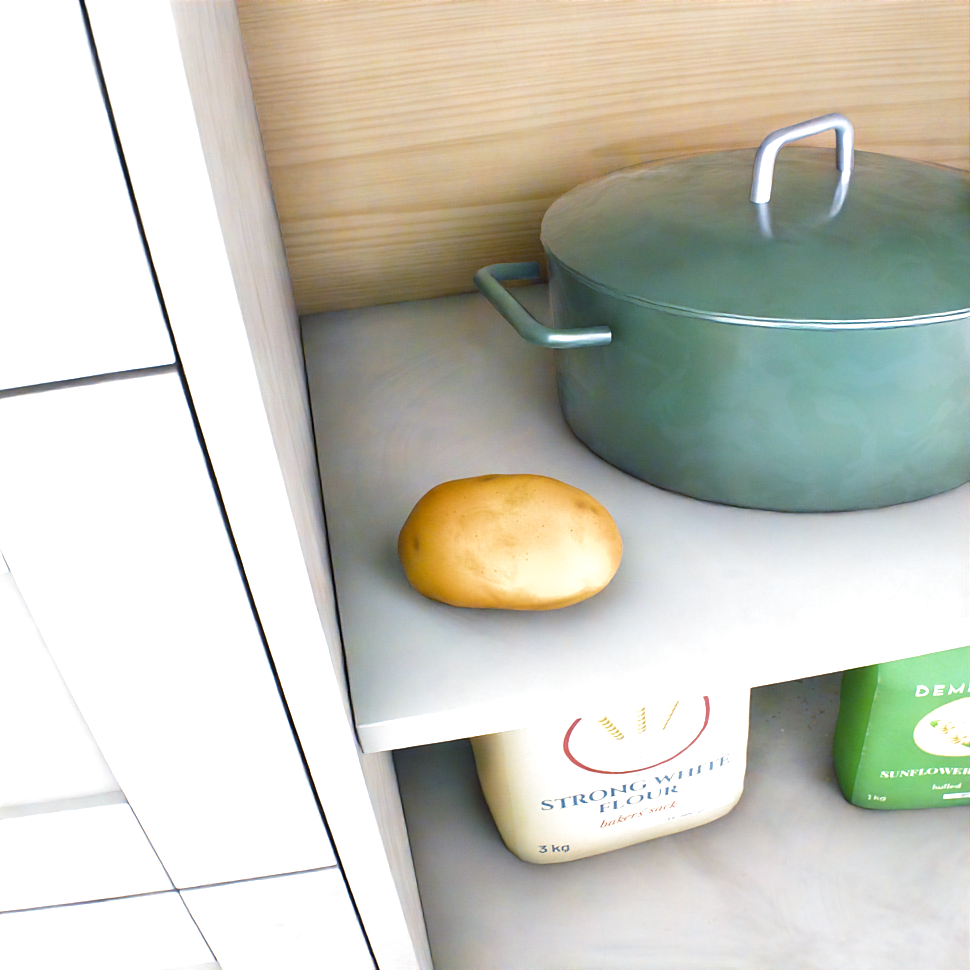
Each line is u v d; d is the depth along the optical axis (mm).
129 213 273
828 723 857
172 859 433
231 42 495
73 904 445
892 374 460
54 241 273
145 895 448
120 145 269
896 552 486
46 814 406
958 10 690
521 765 688
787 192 515
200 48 311
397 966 513
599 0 652
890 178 531
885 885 727
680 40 676
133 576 343
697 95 700
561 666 441
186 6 286
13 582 346
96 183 266
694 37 676
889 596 462
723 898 731
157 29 246
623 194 545
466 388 635
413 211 717
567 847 742
